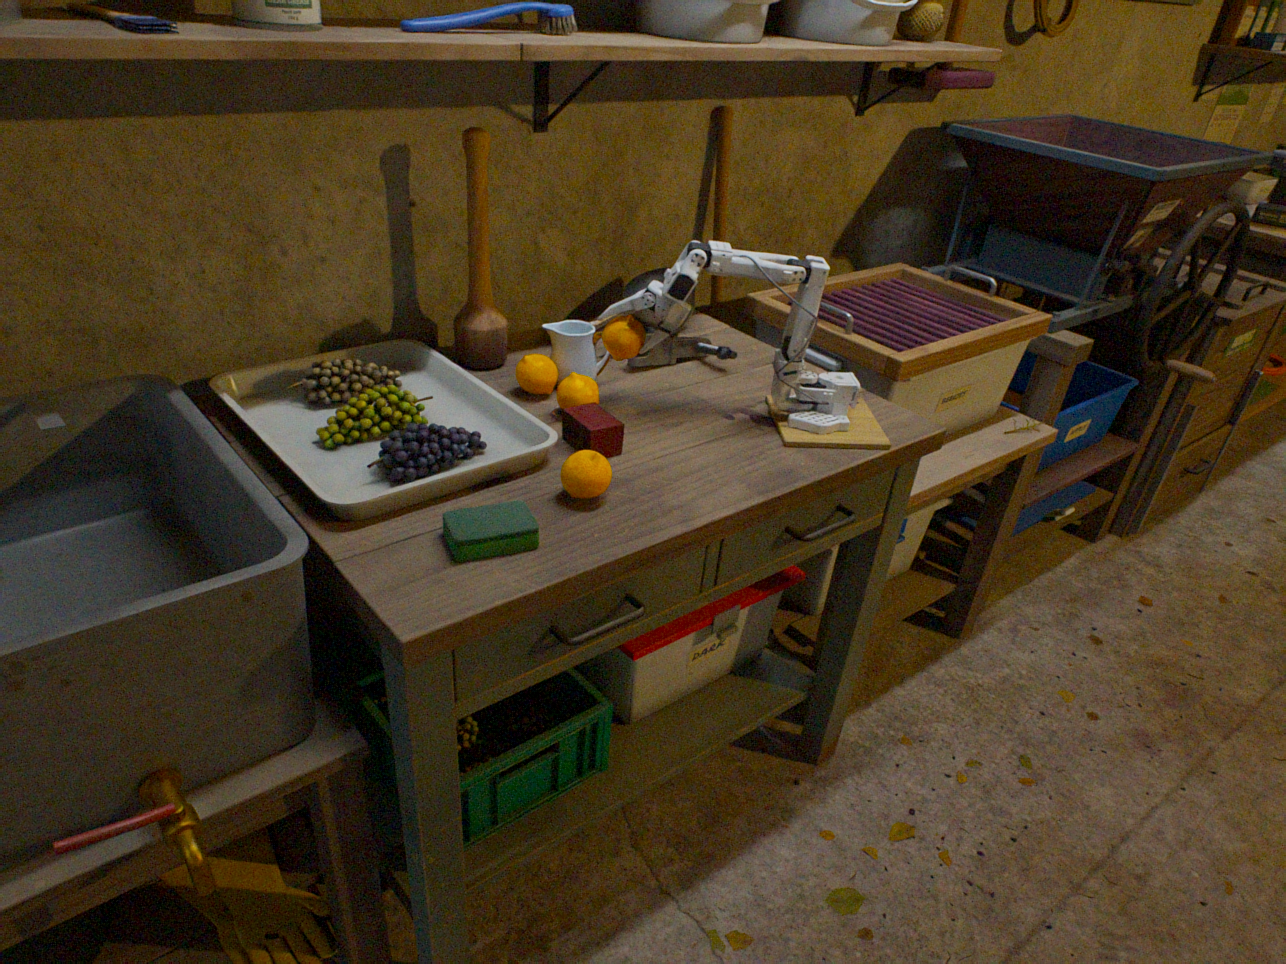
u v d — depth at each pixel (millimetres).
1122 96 2513
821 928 1497
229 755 960
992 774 1819
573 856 1574
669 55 1229
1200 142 2066
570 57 1138
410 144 1306
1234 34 2611
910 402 1627
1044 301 2605
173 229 1163
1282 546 2682
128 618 790
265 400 1268
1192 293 1970
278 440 1176
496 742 1437
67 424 1141
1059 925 1540
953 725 1928
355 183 1283
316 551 1013
